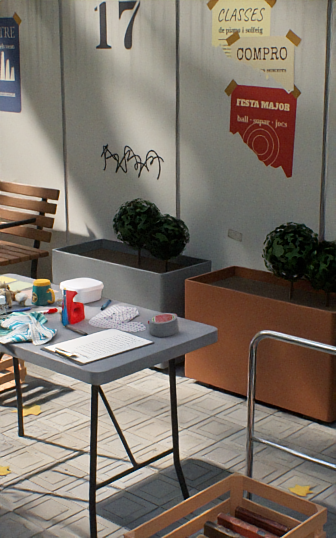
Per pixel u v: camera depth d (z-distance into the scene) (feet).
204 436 13.179
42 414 13.969
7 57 19.640
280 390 13.889
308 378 13.477
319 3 14.123
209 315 14.622
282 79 14.849
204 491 8.794
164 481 11.800
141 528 8.151
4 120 20.121
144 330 10.310
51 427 13.512
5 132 20.175
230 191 16.044
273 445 9.232
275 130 15.132
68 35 18.188
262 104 15.218
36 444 12.912
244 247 16.058
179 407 14.221
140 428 13.458
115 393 14.809
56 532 10.563
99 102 17.926
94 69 17.852
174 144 16.757
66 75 18.447
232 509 9.180
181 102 16.451
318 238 14.940
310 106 14.580
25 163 19.887
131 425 13.547
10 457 12.502
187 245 16.997
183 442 12.959
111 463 12.322
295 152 14.942
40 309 11.155
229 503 9.154
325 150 14.538
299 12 14.401
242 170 15.772
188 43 16.085
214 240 16.513
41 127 19.289
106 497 11.382
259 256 15.862
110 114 17.774
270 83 15.033
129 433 13.268
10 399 14.569
